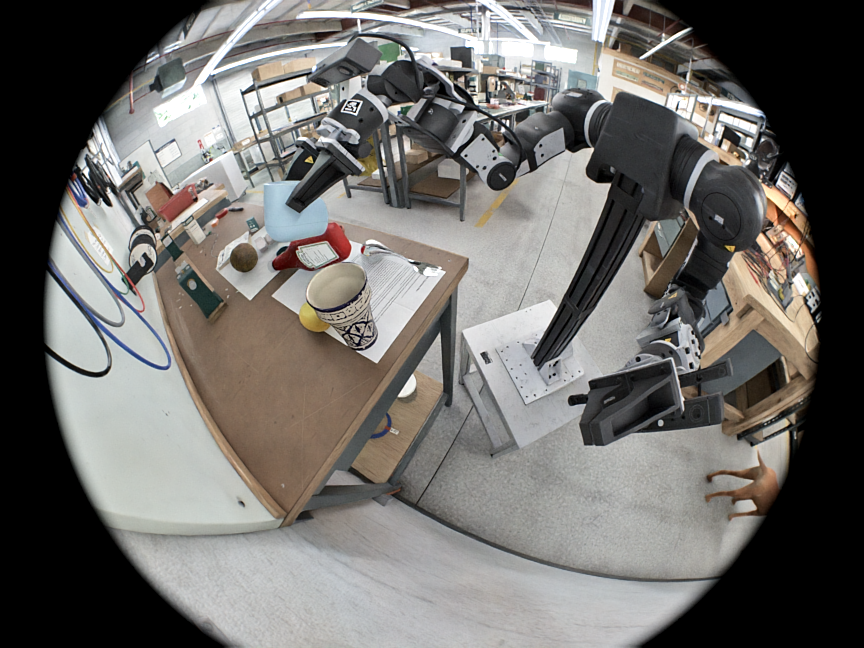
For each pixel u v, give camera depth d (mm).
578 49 4042
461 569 374
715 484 603
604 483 847
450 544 546
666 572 408
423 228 2084
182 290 506
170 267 612
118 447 70
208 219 880
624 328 1360
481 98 2695
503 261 1776
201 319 426
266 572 117
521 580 389
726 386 696
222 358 361
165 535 62
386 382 349
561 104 279
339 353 360
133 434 100
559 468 938
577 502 821
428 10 3092
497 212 2206
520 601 259
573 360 762
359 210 2387
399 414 940
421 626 136
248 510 173
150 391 180
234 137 4045
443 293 419
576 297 490
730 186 105
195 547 79
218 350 372
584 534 715
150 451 109
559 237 1950
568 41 3965
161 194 998
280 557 154
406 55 187
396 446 863
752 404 673
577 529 739
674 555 456
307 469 257
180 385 282
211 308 409
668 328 195
